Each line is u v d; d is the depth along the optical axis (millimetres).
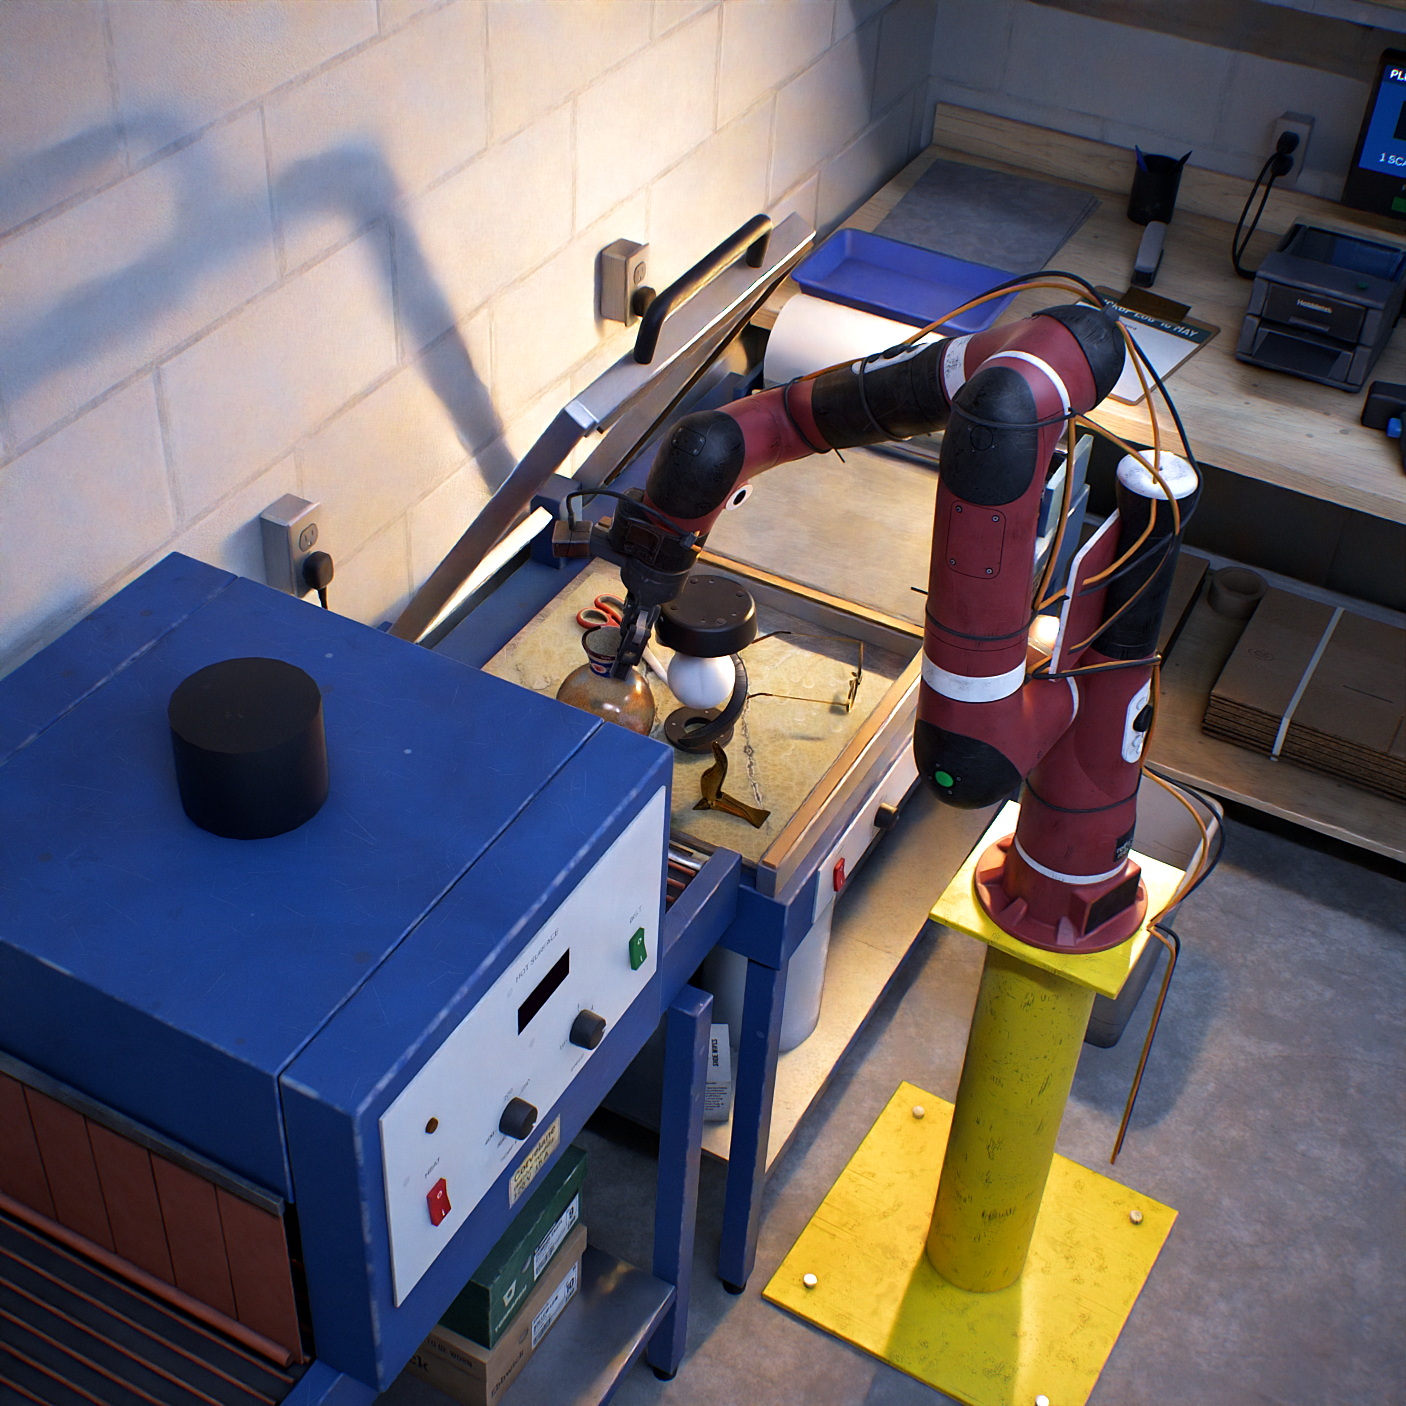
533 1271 2373
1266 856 3584
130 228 1877
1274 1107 3140
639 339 2077
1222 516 3890
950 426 1883
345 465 2353
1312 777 3451
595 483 2733
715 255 2142
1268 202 3472
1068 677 2158
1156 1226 2939
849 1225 2915
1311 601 3689
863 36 3327
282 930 1630
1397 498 2857
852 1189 2964
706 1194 2961
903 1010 3260
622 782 1788
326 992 1581
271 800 1687
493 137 2397
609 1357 2476
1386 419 2977
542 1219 2324
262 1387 1759
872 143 3535
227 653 1904
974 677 1990
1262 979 3351
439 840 1720
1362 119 3340
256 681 1717
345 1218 1586
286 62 1999
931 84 3682
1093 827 2266
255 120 1987
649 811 1816
